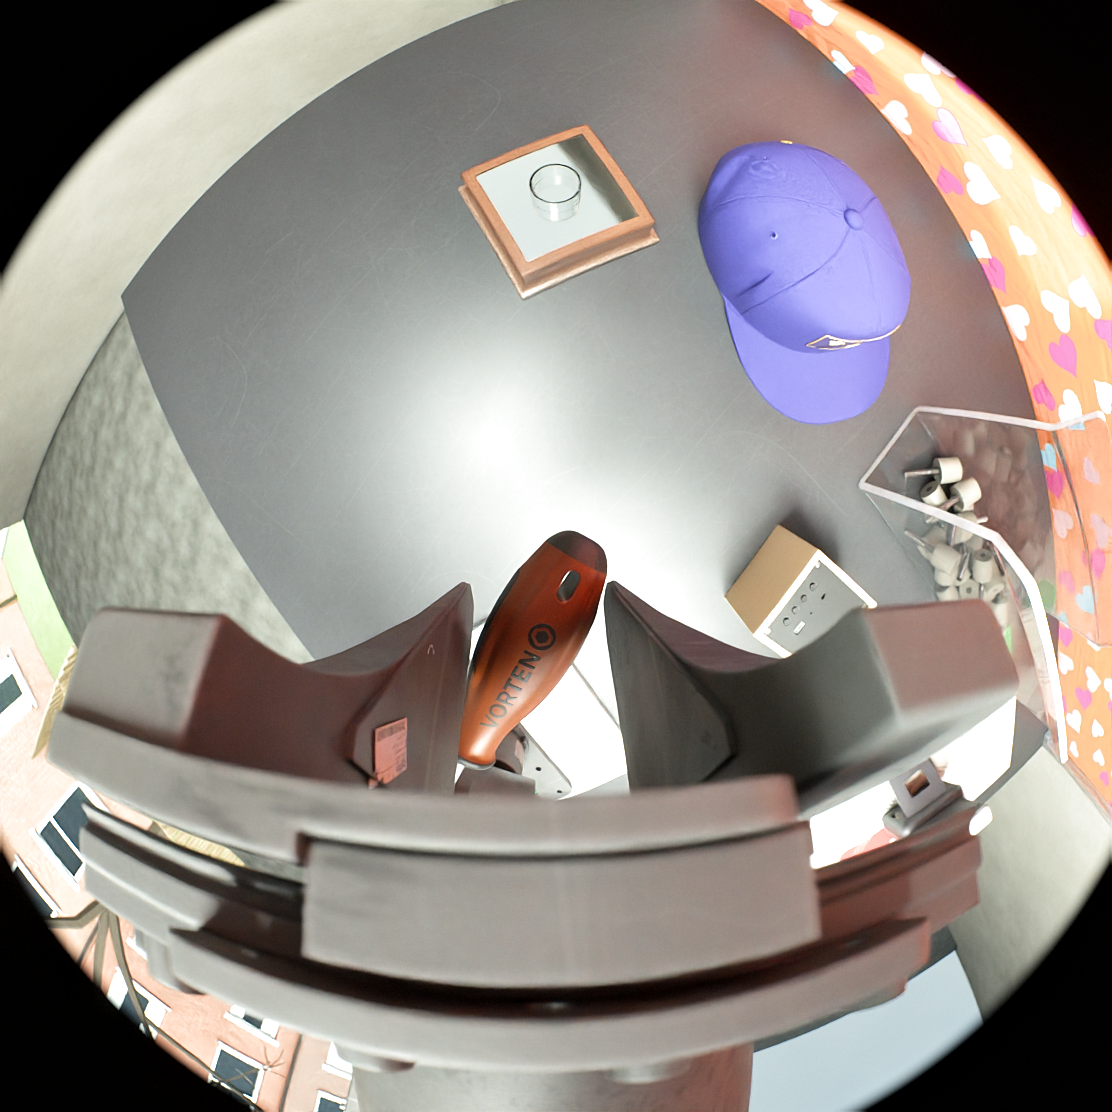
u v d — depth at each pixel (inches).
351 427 16.28
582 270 14.24
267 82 23.90
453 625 4.57
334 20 18.87
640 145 12.92
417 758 3.27
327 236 14.02
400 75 11.49
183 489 51.92
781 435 16.11
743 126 12.27
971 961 46.37
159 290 14.08
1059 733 8.83
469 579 17.88
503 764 16.64
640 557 17.54
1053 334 10.60
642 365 15.57
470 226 14.11
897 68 6.84
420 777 3.32
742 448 16.30
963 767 21.09
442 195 13.68
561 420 16.18
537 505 17.05
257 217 13.48
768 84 11.23
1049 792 26.09
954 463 14.60
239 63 17.33
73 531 53.86
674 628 3.79
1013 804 35.06
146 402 48.12
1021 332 12.91
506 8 9.99
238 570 55.12
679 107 12.17
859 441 16.02
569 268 14.09
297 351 15.39
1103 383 8.46
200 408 15.91
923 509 12.31
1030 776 30.68
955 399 15.18
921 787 21.32
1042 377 12.99
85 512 52.84
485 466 16.68
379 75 11.38
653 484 16.76
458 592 5.04
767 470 16.50
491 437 16.38
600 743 19.46
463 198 13.42
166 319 14.58
